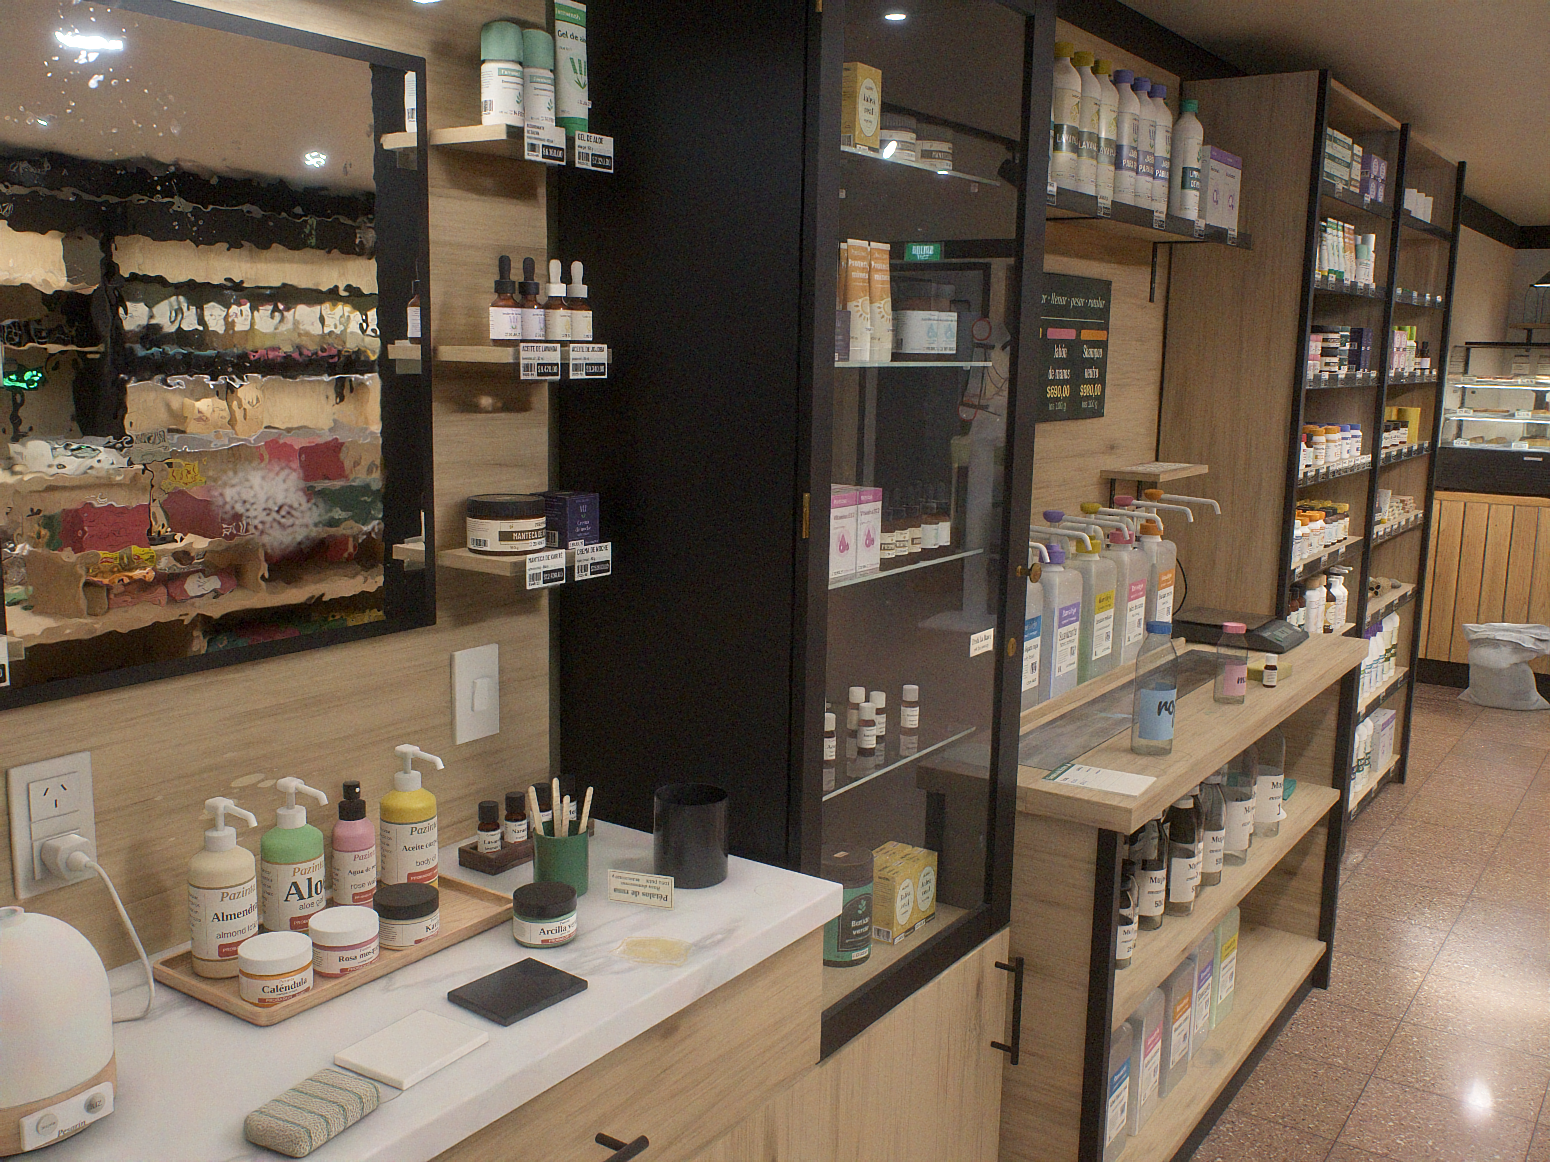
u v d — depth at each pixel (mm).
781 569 1608
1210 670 3024
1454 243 4817
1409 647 5069
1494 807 4882
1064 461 3090
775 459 1594
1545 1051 3173
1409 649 5070
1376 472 4175
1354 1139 2802
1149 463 3473
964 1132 2124
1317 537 3852
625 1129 1342
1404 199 4439
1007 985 2228
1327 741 3385
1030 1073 2225
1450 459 6537
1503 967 3605
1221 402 3508
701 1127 1448
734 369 1610
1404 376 4427
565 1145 1271
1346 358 3887
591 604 1776
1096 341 3136
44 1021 1028
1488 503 6454
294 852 1364
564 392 1757
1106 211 2601
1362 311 4150
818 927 1598
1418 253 4893
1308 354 3404
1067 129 2493
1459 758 5468
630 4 1627
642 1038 1348
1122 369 3311
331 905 1486
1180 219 2932
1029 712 2512
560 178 1717
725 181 1585
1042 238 2002
